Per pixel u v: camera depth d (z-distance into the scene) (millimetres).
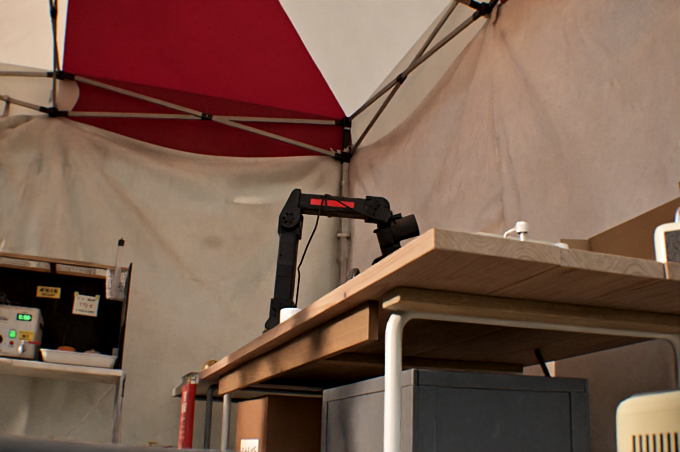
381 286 1026
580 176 1936
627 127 1799
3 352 2595
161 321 3367
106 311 3098
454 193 2636
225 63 3600
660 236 1146
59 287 3055
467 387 1129
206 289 3480
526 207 2208
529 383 1168
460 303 1046
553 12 2170
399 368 1065
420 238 873
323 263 3693
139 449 442
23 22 3253
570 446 1165
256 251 3583
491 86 2468
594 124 1931
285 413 1944
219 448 3222
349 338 1171
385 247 1984
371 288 1040
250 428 2065
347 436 1341
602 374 1741
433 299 1032
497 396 1144
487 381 1143
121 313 3118
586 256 916
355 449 1293
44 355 2595
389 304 1043
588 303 1112
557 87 2097
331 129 3972
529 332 1368
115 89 3549
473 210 2499
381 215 1978
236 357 1871
